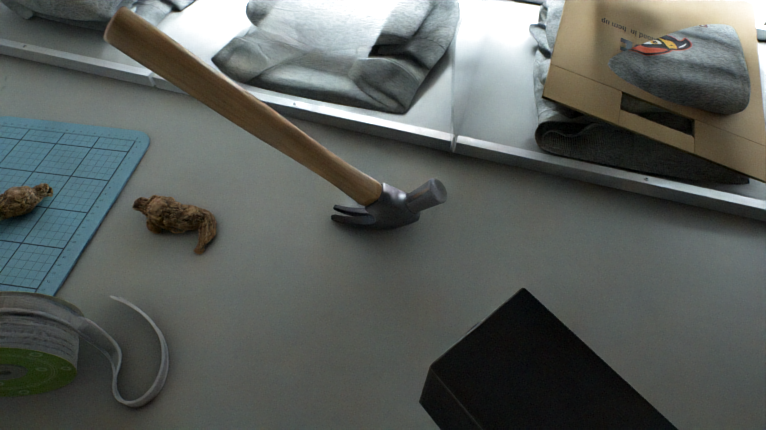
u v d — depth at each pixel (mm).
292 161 583
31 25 759
